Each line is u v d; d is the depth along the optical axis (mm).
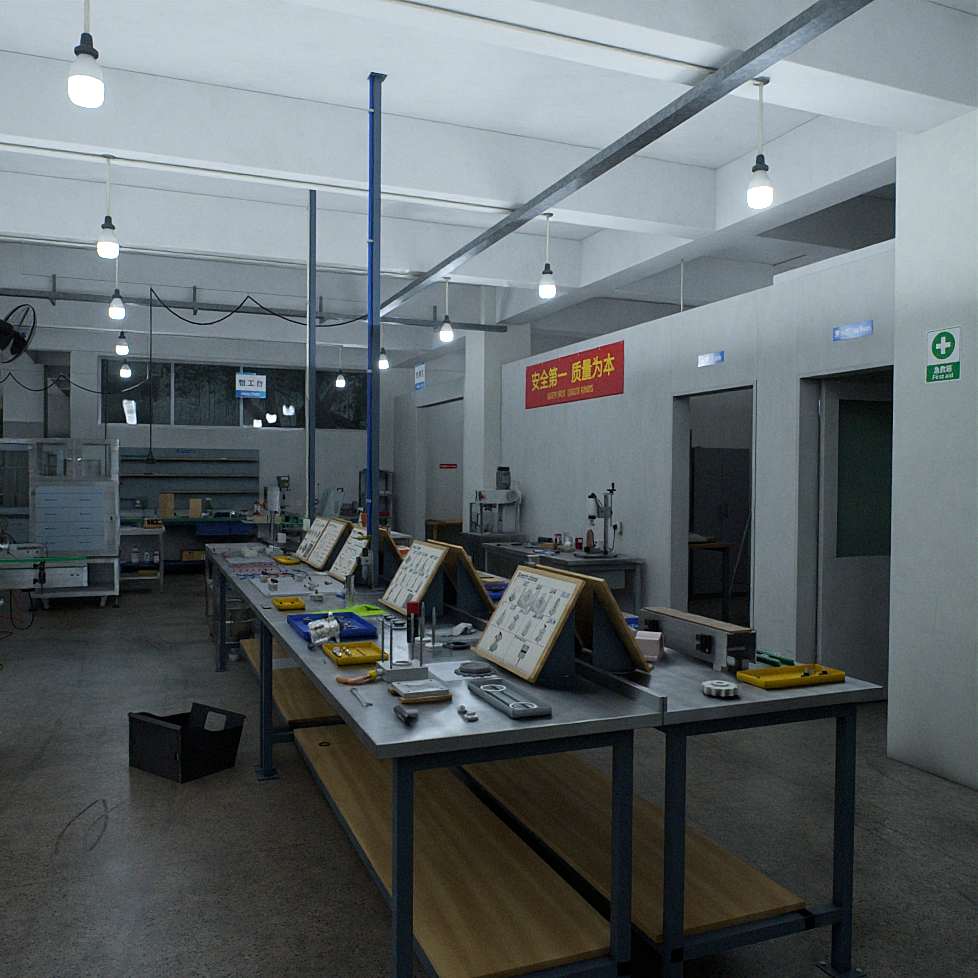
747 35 3466
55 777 4074
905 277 4354
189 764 4045
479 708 2219
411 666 2547
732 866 2710
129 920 2774
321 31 4165
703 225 5966
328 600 4100
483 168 5346
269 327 10993
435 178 5231
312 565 5496
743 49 3460
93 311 10220
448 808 3172
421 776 3508
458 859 2749
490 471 9753
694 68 3575
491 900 2484
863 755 4493
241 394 11916
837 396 5397
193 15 4020
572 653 2575
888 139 4609
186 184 6394
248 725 4958
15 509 12025
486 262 7511
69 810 3677
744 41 3461
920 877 3113
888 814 3702
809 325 5275
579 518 8040
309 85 4749
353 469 13647
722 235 6112
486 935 2293
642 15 3281
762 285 8629
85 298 8004
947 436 4128
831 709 2457
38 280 8114
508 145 5406
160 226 6511
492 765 3649
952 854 3305
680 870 2274
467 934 2297
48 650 6986
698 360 6323
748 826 3570
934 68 3855
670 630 2904
